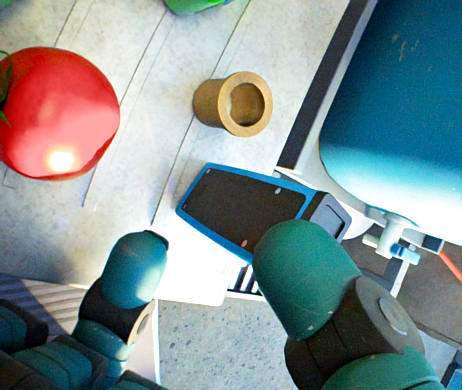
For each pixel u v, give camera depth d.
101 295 0.165
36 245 0.166
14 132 0.104
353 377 0.086
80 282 0.192
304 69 0.259
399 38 0.322
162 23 0.173
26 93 0.102
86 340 0.158
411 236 0.608
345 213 0.176
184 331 1.274
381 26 0.340
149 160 0.201
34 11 0.127
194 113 0.211
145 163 0.199
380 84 0.325
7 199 0.148
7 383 0.088
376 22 0.345
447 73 0.284
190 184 0.226
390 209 0.432
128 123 0.183
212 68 0.208
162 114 0.196
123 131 0.182
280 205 0.172
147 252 0.166
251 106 0.211
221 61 0.208
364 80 0.338
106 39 0.157
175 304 1.209
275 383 1.793
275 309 0.106
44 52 0.110
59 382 0.110
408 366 0.087
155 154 0.202
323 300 0.098
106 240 0.197
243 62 0.221
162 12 0.172
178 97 0.199
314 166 0.386
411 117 0.300
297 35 0.243
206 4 0.155
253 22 0.214
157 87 0.188
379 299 0.103
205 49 0.199
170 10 0.173
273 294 0.104
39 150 0.112
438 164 0.287
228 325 1.427
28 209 0.158
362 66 0.344
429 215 0.362
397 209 0.409
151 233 0.185
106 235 0.196
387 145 0.316
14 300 0.590
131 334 0.168
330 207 0.168
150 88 0.185
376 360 0.087
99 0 0.146
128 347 0.173
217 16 0.196
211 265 0.261
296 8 0.233
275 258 0.104
